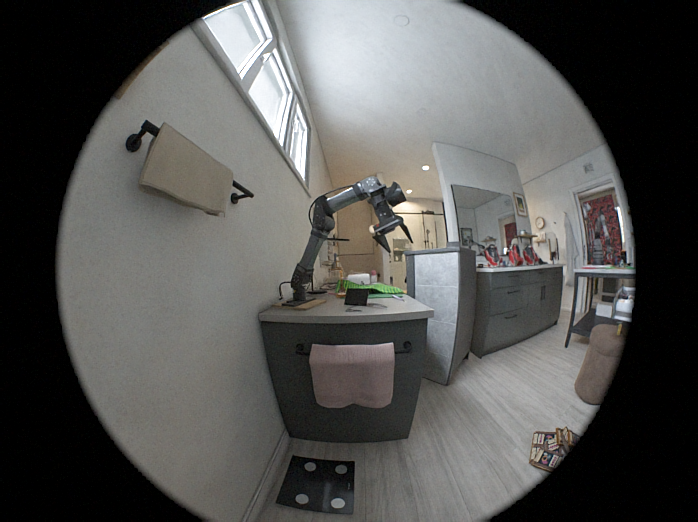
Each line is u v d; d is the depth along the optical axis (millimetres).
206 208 267
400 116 1414
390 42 496
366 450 542
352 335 595
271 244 751
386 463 442
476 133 1379
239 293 498
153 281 193
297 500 221
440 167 1789
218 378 328
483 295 1249
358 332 594
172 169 160
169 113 132
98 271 69
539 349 884
